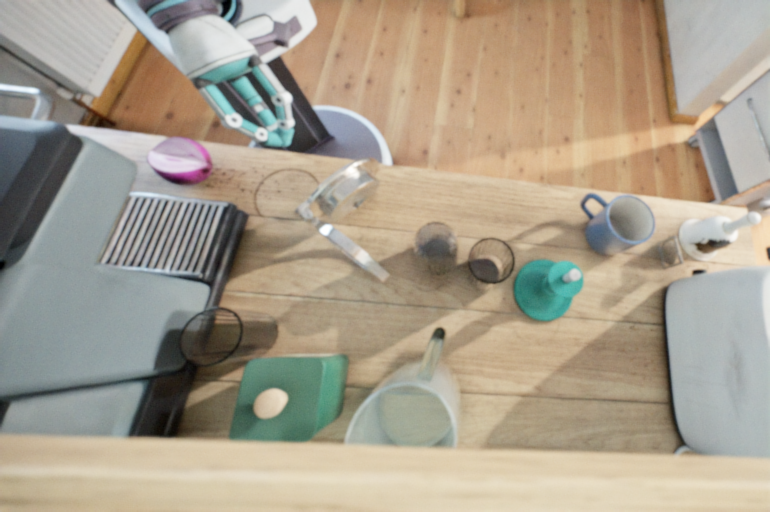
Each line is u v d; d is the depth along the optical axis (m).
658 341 0.557
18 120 0.274
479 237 0.571
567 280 0.427
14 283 0.255
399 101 1.649
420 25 1.819
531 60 1.851
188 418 0.437
